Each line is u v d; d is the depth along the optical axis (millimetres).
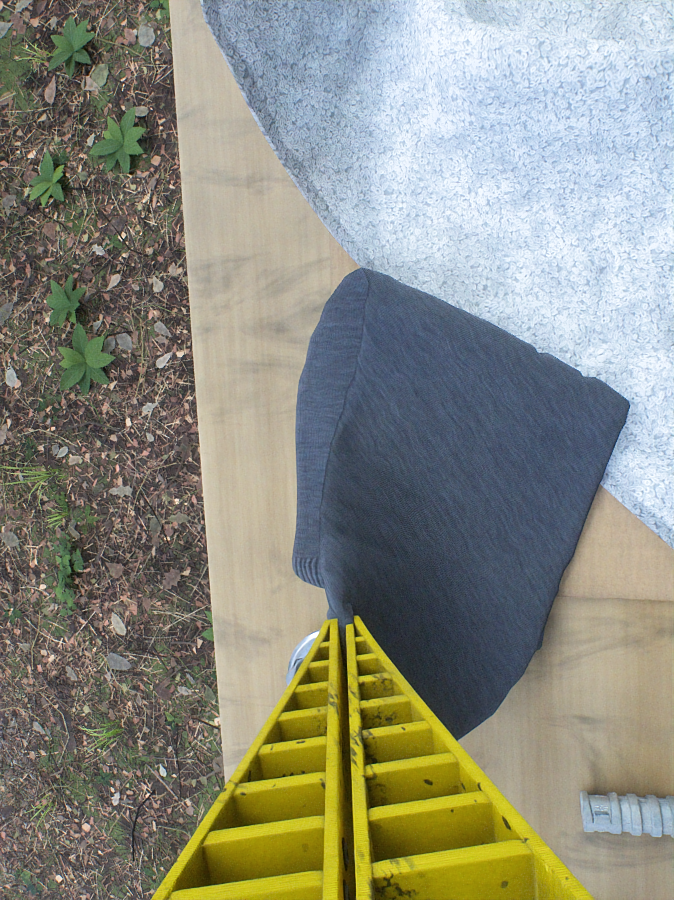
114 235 1097
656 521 200
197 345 244
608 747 216
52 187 1110
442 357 204
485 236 207
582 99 175
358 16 198
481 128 194
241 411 242
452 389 207
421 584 206
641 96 172
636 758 214
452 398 208
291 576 241
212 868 93
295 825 94
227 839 93
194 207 241
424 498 217
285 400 237
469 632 208
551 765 222
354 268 223
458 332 199
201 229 241
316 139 211
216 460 246
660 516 200
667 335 195
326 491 203
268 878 84
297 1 185
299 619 242
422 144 209
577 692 217
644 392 198
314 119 209
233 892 83
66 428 1147
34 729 1217
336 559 183
